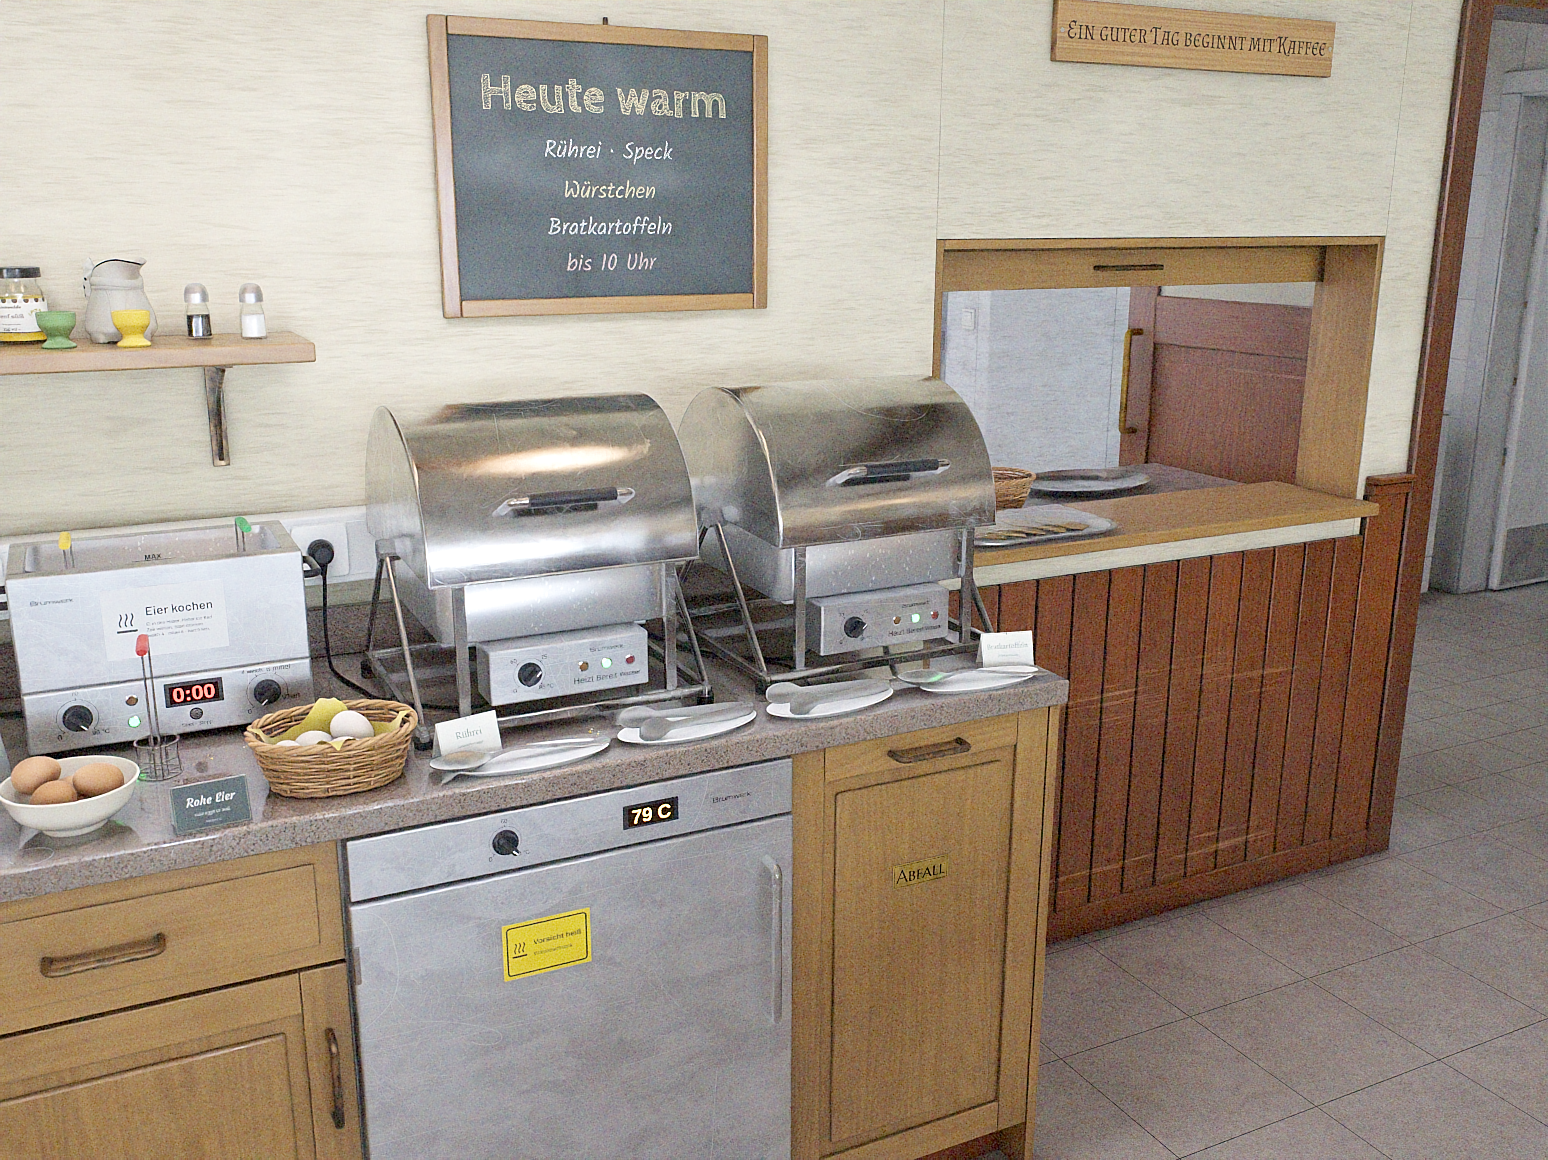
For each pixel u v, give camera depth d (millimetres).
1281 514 3099
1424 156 3122
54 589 1770
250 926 1676
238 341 1958
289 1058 1749
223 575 1858
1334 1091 2613
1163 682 3108
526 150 2220
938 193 2586
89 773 1604
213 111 2017
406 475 1841
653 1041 1950
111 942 1607
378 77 2107
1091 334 5752
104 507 2072
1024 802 2193
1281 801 3376
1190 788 3223
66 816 1561
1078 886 3134
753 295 2449
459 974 1792
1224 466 3981
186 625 1851
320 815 1665
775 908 1942
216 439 2113
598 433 1946
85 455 2045
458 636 1843
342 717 1784
